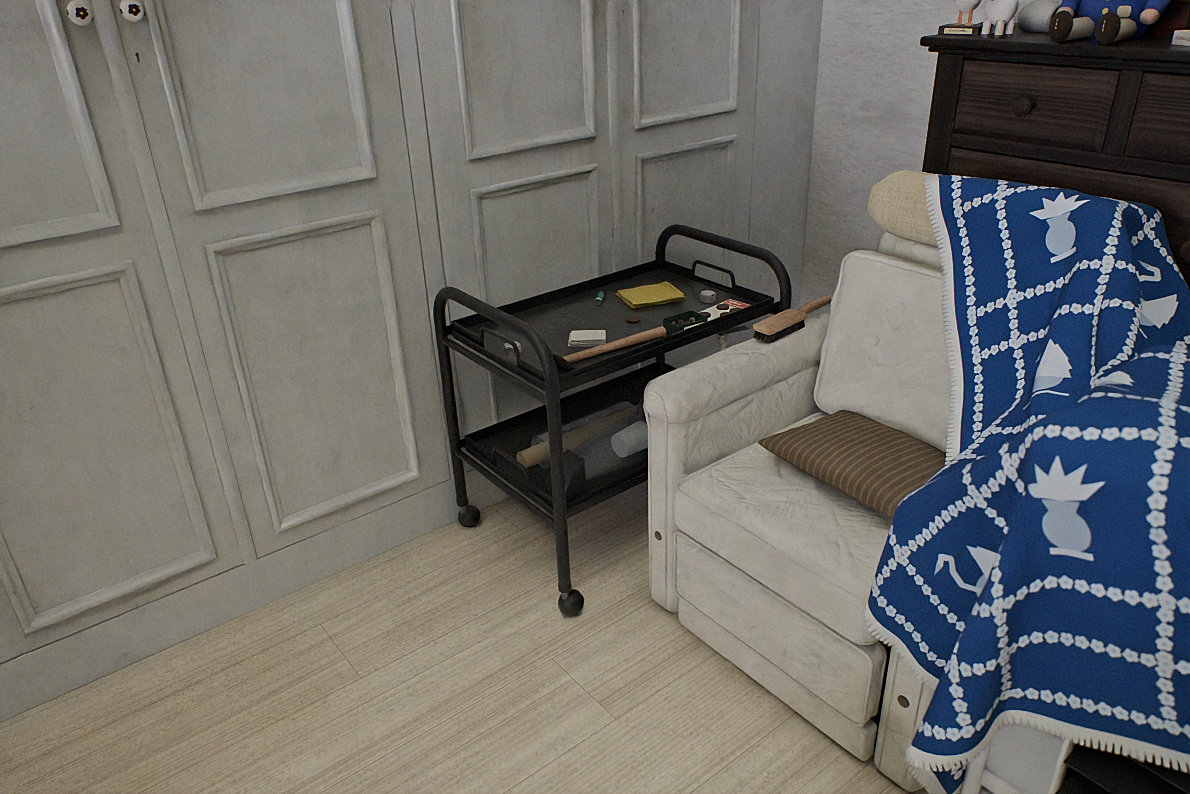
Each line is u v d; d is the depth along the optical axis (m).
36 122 1.304
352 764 1.468
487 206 1.842
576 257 2.041
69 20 1.286
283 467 1.753
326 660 1.688
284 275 1.620
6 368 1.389
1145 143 1.418
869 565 1.313
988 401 1.382
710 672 1.626
